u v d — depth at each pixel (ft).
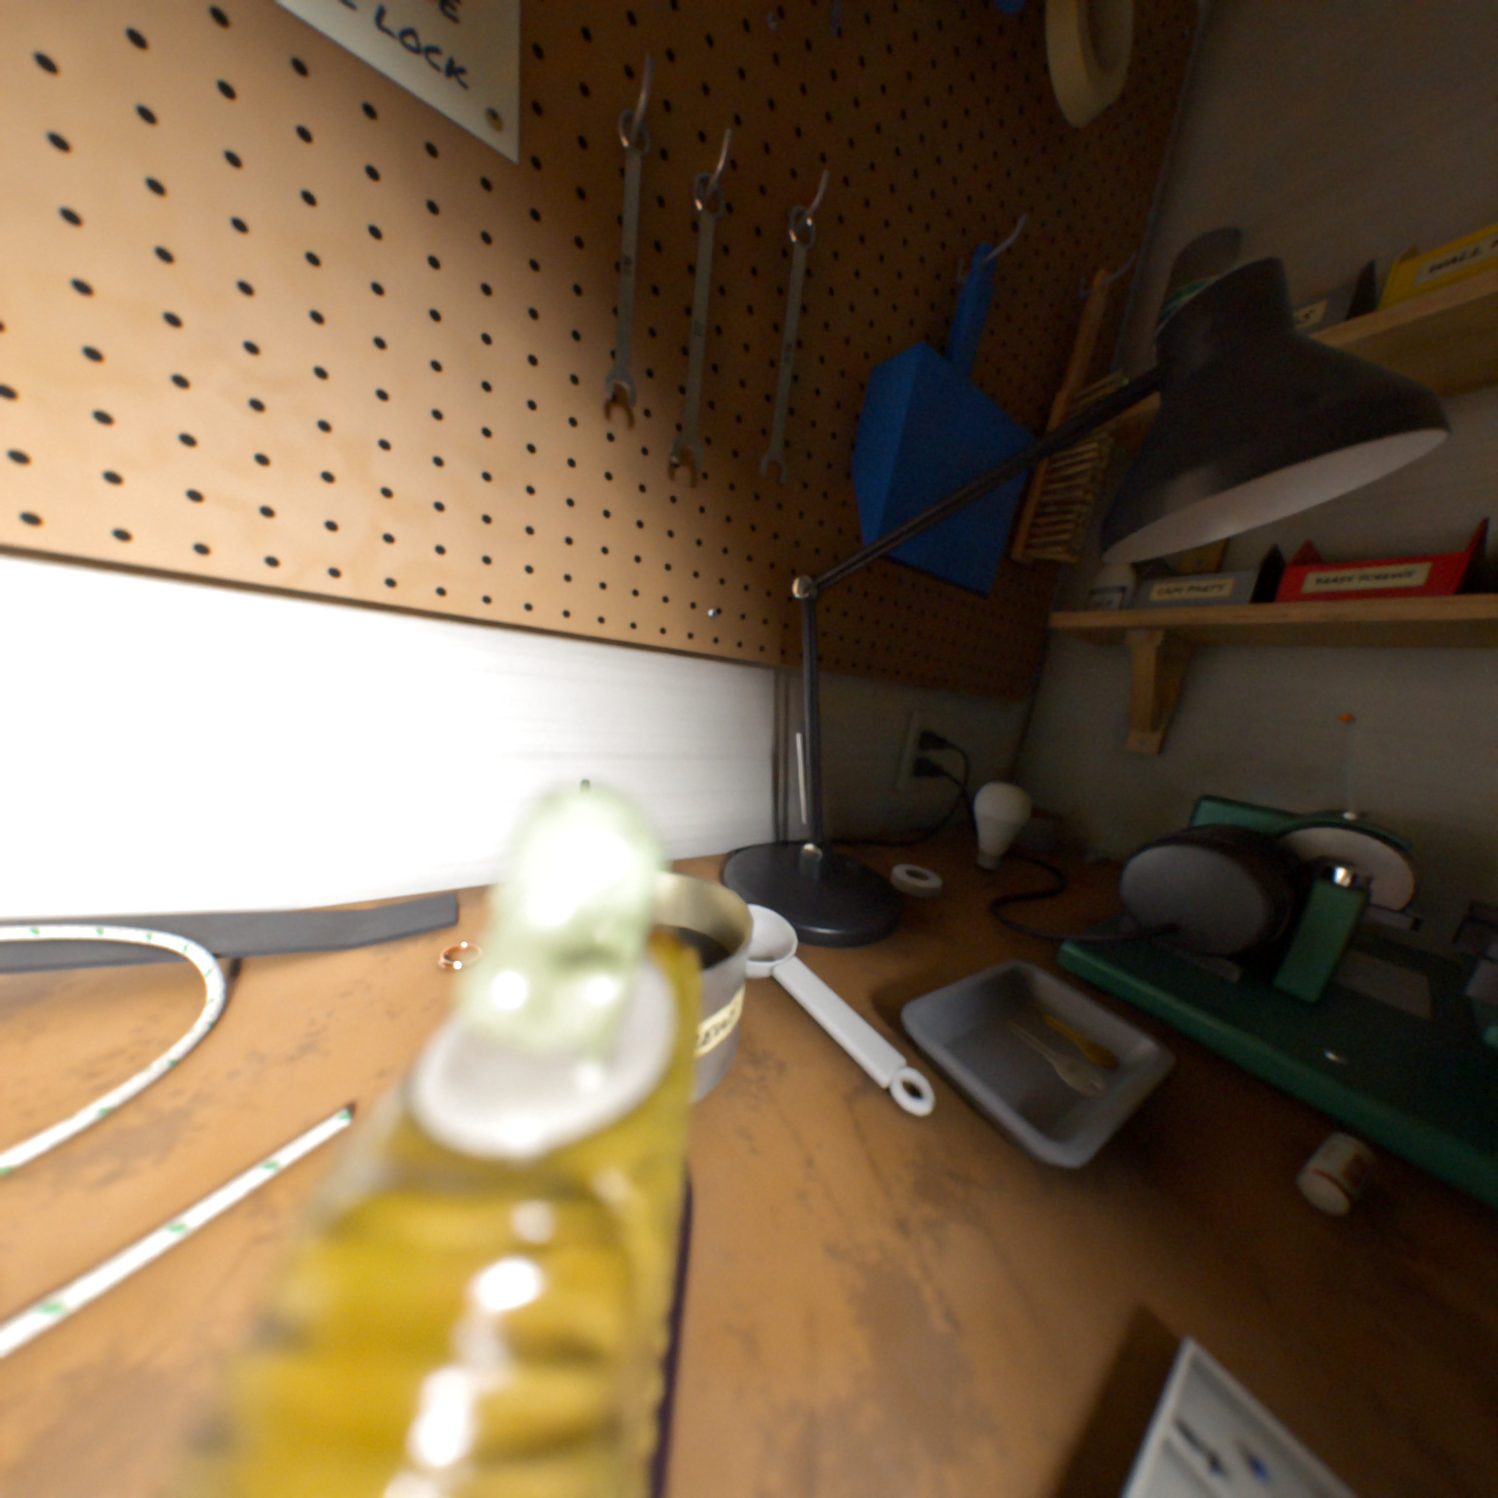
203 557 0.749
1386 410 0.642
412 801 1.052
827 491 1.385
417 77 0.748
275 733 0.898
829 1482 0.361
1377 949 1.277
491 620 1.050
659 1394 0.355
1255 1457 0.391
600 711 1.239
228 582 0.817
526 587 1.012
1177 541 1.062
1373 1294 0.536
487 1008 0.188
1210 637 1.782
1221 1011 0.890
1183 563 1.972
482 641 1.051
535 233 0.876
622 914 0.222
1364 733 1.612
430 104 0.763
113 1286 0.413
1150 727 1.994
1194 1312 0.497
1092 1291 0.504
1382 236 1.572
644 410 1.055
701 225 0.961
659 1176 0.215
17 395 0.625
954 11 1.232
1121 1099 0.681
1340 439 0.655
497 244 0.851
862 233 1.243
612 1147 0.206
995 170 1.436
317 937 0.867
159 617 0.784
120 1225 0.454
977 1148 0.649
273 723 0.893
